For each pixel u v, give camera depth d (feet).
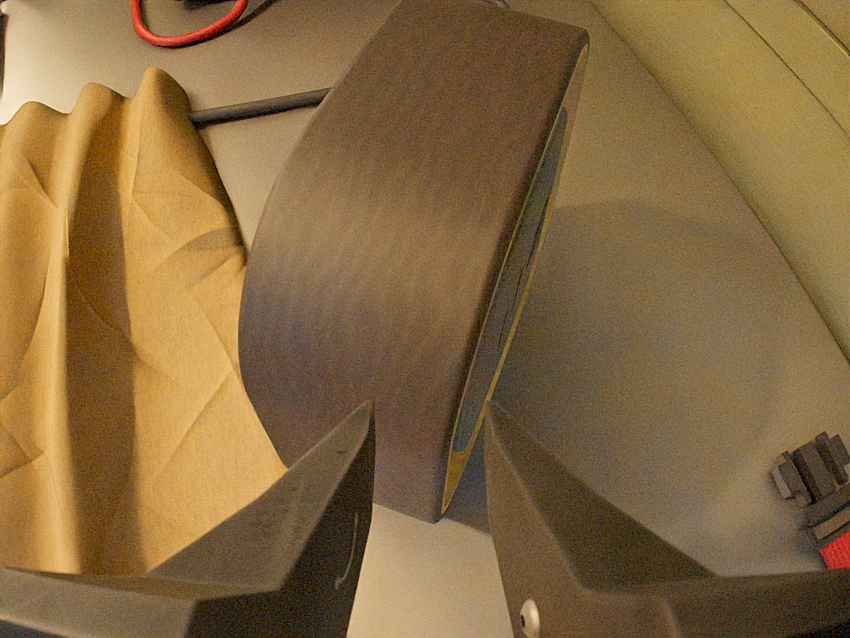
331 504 0.294
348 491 0.324
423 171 0.444
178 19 1.302
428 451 0.475
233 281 0.935
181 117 1.070
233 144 1.094
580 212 1.023
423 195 0.437
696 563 0.236
